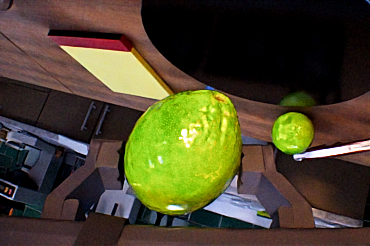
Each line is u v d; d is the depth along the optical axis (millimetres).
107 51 369
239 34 257
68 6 313
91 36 349
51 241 108
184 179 127
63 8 319
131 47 351
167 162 126
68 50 402
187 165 125
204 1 232
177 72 385
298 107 369
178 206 137
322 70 268
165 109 132
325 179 1523
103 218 115
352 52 234
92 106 1868
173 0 241
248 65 297
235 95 363
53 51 445
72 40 368
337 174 1519
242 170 143
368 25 203
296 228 116
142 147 132
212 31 264
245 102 406
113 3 285
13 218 115
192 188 129
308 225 122
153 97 474
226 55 292
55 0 308
